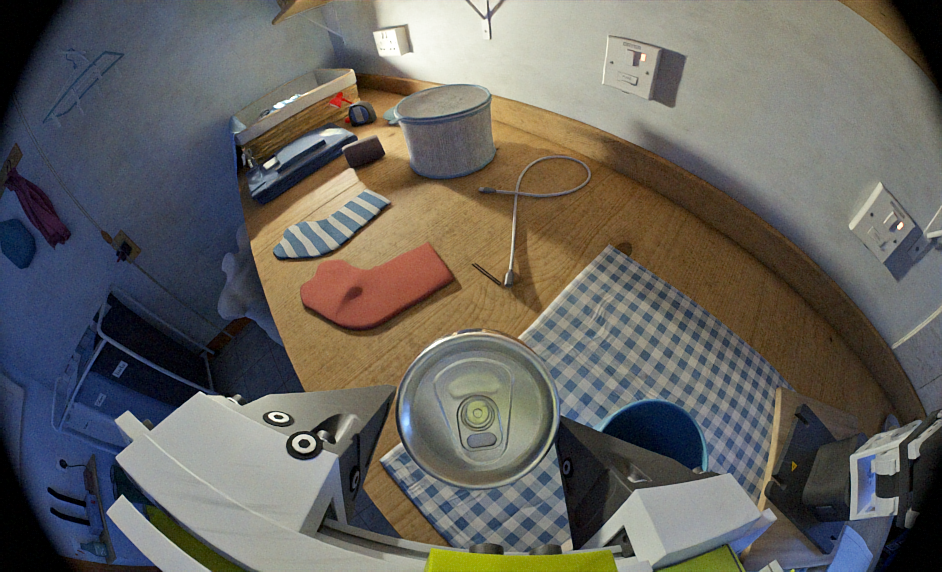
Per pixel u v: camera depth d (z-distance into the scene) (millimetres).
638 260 347
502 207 427
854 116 95
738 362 246
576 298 324
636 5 241
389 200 468
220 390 1182
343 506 54
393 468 236
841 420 144
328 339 326
